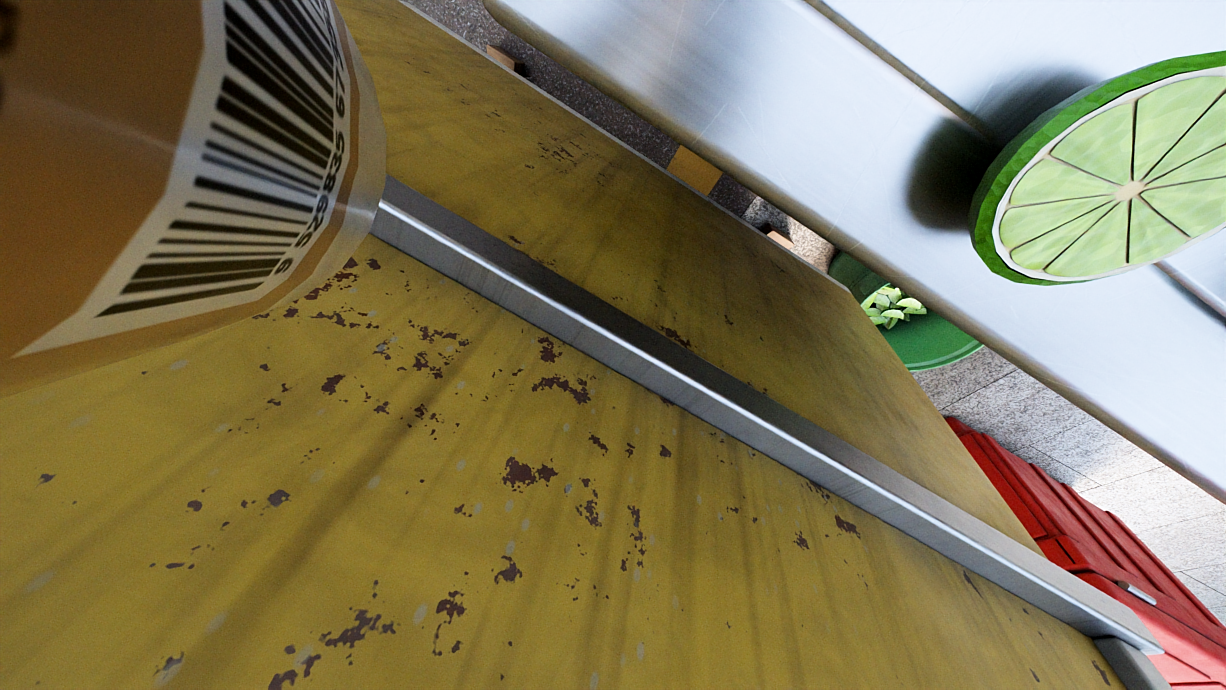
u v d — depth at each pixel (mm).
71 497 88
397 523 114
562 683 107
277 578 94
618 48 95
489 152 342
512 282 195
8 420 91
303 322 145
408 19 534
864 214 104
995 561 238
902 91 87
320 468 115
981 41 80
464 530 122
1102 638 258
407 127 298
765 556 174
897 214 102
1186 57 63
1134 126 68
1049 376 120
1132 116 67
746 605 152
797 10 83
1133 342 108
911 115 89
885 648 170
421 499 122
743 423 217
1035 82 81
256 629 87
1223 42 72
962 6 77
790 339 379
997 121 86
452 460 136
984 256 87
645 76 97
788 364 333
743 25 87
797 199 106
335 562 102
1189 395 113
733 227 607
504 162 342
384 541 110
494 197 286
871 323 603
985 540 240
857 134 94
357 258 181
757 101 95
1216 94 63
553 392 181
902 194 99
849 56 86
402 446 131
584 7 91
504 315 202
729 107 97
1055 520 819
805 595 169
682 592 143
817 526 205
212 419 110
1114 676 242
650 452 184
